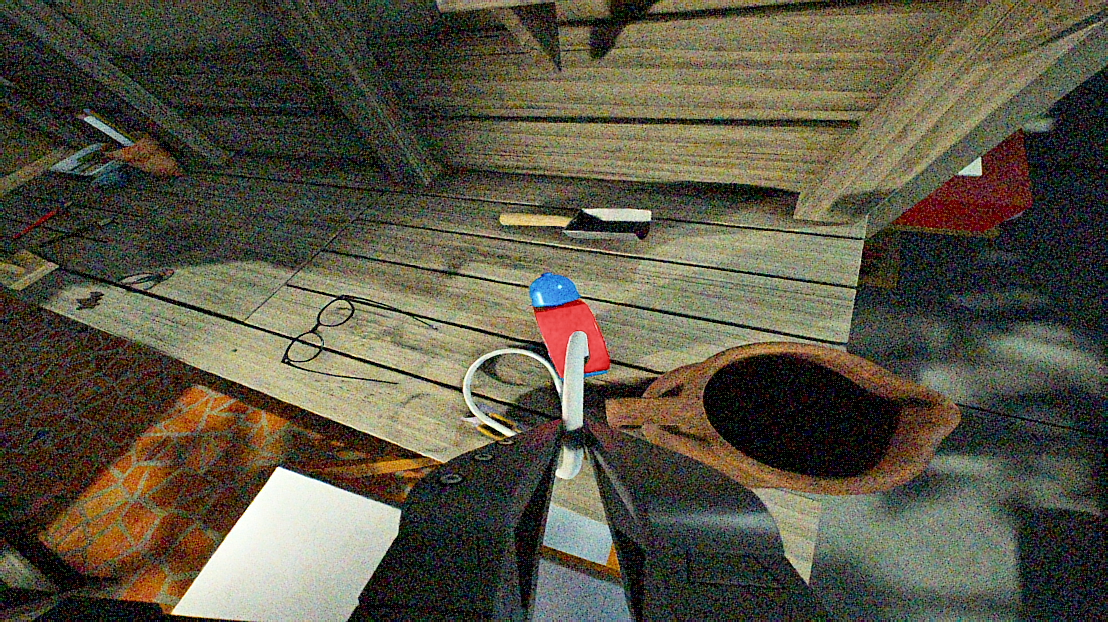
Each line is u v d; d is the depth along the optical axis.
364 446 1.244
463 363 0.414
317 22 0.386
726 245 0.446
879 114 0.321
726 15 0.306
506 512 0.059
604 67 0.378
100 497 1.305
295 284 0.542
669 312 0.410
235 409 1.424
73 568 1.176
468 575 0.052
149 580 1.115
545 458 0.095
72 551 1.210
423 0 0.384
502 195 0.580
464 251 0.520
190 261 0.625
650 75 0.372
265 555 0.311
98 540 1.215
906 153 0.333
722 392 0.333
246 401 1.438
